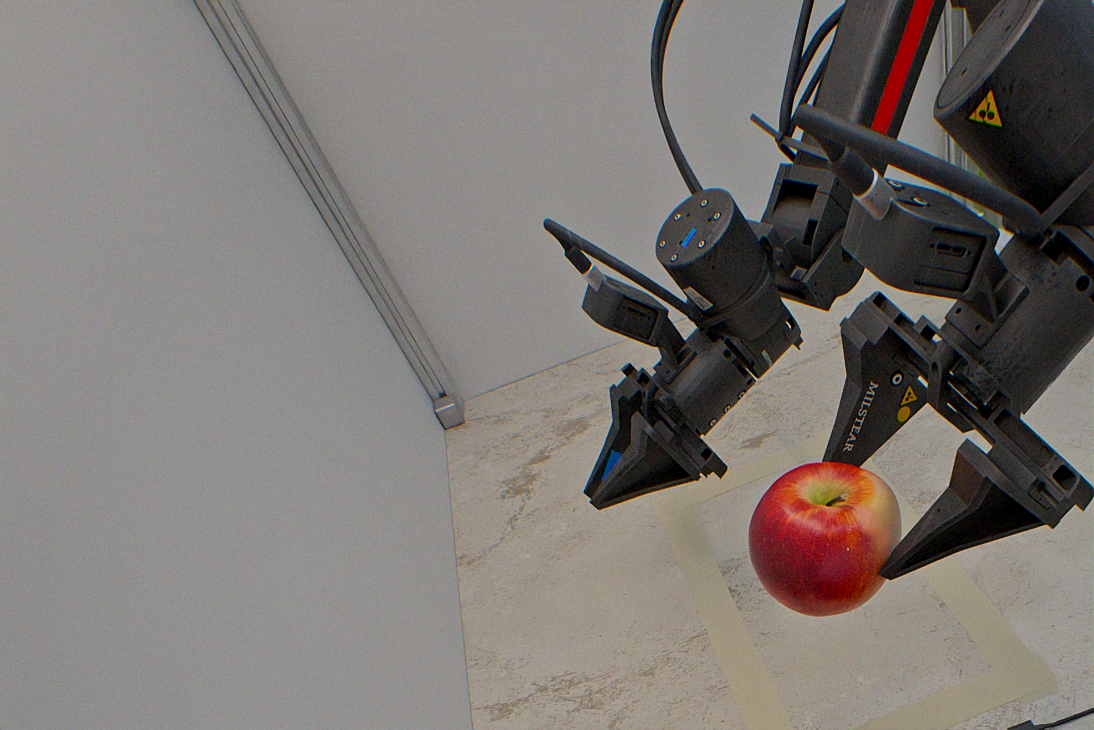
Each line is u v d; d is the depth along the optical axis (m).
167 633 0.302
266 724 0.346
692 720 0.581
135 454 0.324
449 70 0.726
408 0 0.679
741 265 0.479
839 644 0.601
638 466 0.561
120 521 0.299
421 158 0.770
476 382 0.955
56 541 0.262
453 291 0.871
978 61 0.269
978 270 0.280
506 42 0.726
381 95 0.721
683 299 0.973
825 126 0.228
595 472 0.573
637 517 0.748
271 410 0.475
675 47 0.777
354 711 0.434
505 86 0.751
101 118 0.397
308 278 0.641
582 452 0.838
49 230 0.320
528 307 0.913
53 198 0.330
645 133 0.825
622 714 0.598
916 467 0.717
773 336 0.531
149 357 0.362
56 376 0.292
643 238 0.903
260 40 0.662
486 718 0.621
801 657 0.600
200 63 0.574
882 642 0.594
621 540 0.730
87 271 0.337
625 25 0.750
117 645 0.273
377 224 0.797
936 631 0.591
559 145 0.805
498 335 0.924
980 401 0.352
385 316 0.839
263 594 0.385
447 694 0.591
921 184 0.970
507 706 0.625
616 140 0.820
